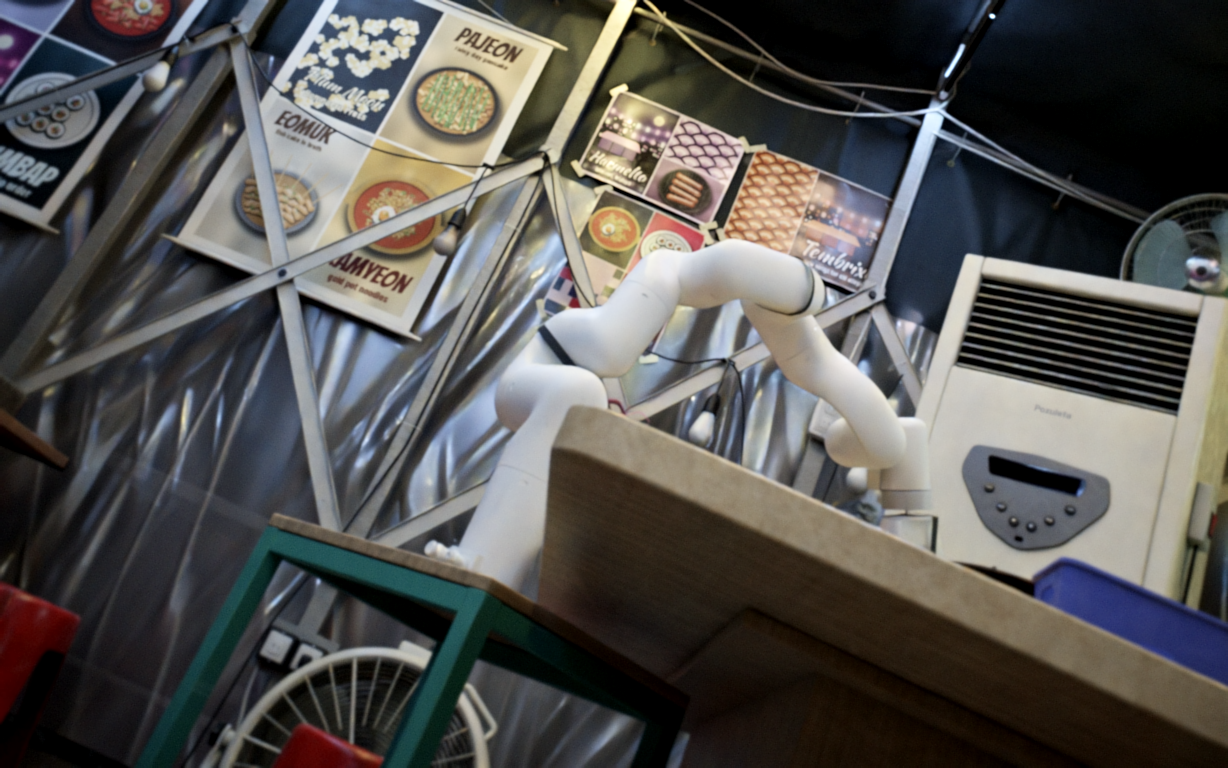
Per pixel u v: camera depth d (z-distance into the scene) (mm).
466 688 3007
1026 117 4124
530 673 1812
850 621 1189
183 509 4072
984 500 3053
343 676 3025
